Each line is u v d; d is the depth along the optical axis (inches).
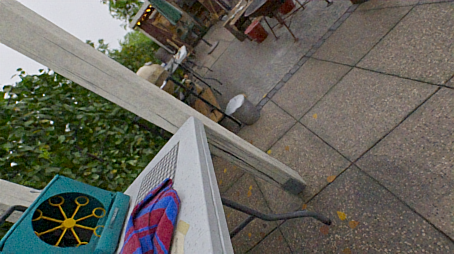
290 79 67.27
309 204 37.63
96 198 22.50
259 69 91.78
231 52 149.04
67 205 23.58
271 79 77.53
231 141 29.75
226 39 192.70
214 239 10.26
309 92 56.09
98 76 21.75
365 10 58.13
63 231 19.65
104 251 17.43
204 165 16.22
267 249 38.76
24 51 19.21
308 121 50.08
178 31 367.43
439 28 37.61
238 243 44.82
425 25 40.26
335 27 64.70
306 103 54.43
